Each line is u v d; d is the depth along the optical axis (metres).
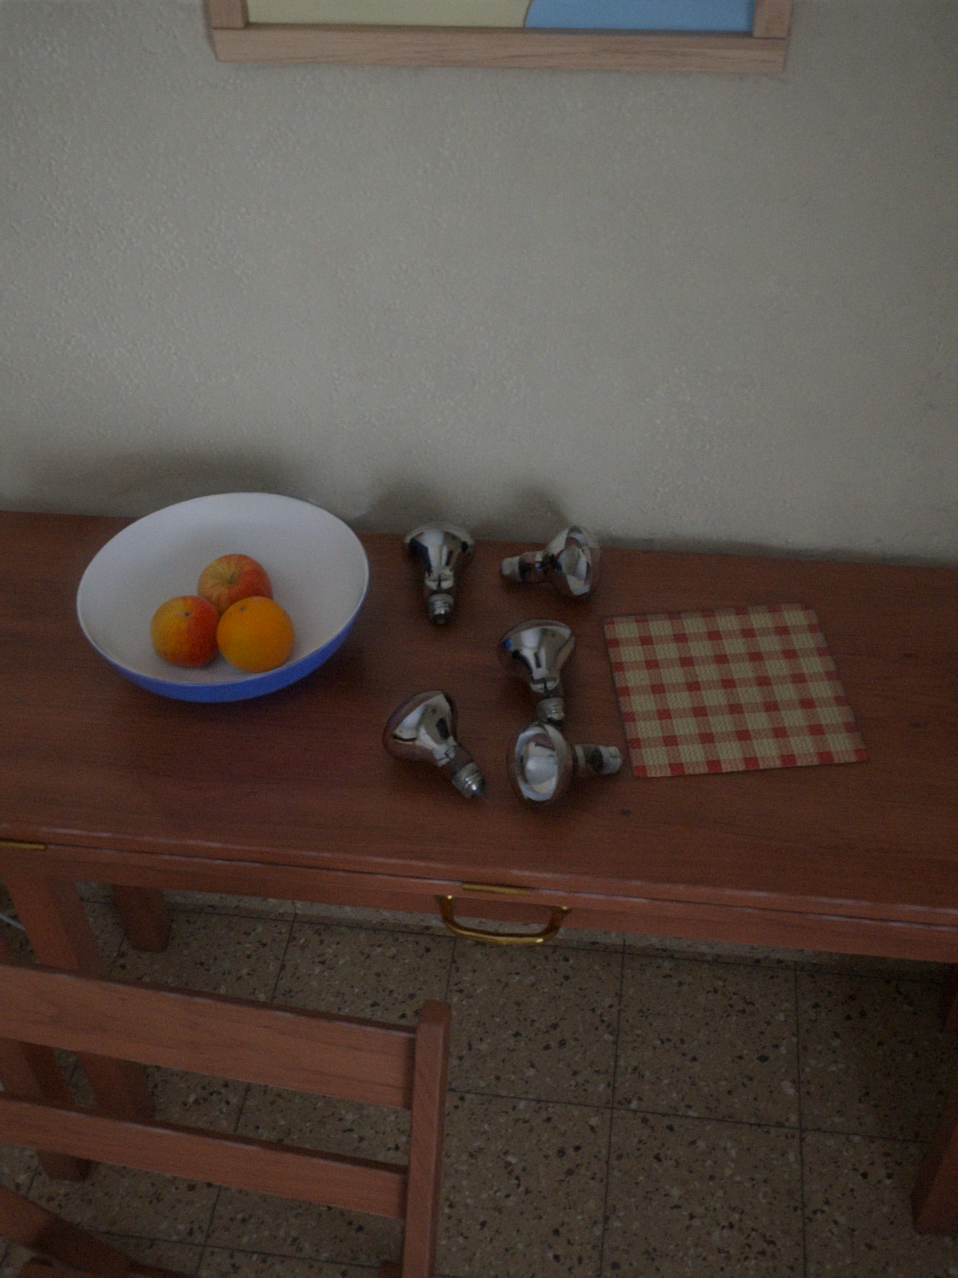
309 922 2.165
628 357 1.446
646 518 1.582
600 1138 1.895
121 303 1.485
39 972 1.170
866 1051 1.976
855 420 1.460
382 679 1.435
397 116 1.307
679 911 1.259
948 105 1.232
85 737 1.389
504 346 1.457
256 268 1.435
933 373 1.411
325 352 1.492
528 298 1.416
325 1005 2.058
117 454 1.624
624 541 1.609
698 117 1.270
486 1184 1.854
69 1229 1.431
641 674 1.421
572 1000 2.051
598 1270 1.768
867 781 1.315
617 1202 1.830
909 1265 1.759
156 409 1.573
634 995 2.053
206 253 1.431
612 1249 1.786
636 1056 1.982
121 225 1.423
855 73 1.225
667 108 1.268
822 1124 1.899
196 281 1.455
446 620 1.482
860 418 1.457
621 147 1.298
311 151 1.342
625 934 2.117
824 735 1.353
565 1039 2.005
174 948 2.139
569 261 1.383
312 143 1.336
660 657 1.438
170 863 1.315
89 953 1.663
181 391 1.552
